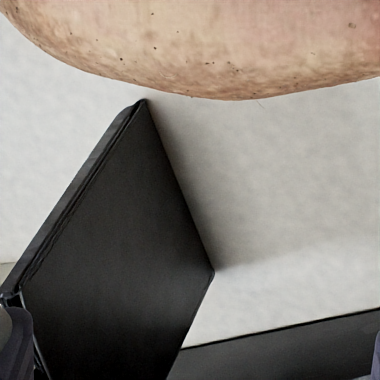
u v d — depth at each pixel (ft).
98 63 0.836
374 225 1.090
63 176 1.197
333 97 1.010
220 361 1.236
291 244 1.145
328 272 1.152
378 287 1.141
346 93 1.002
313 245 1.135
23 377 0.361
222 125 1.076
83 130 1.144
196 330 1.283
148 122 1.086
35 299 0.893
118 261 1.017
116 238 1.016
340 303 1.174
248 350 1.223
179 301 1.124
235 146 1.087
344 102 1.009
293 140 1.057
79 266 0.956
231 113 1.062
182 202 1.143
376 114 1.006
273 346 1.202
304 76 0.789
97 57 0.829
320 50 0.764
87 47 0.825
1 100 1.157
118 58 0.818
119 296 1.015
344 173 1.061
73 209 0.952
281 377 1.148
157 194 1.094
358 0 0.743
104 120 1.125
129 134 1.050
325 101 1.016
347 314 1.181
